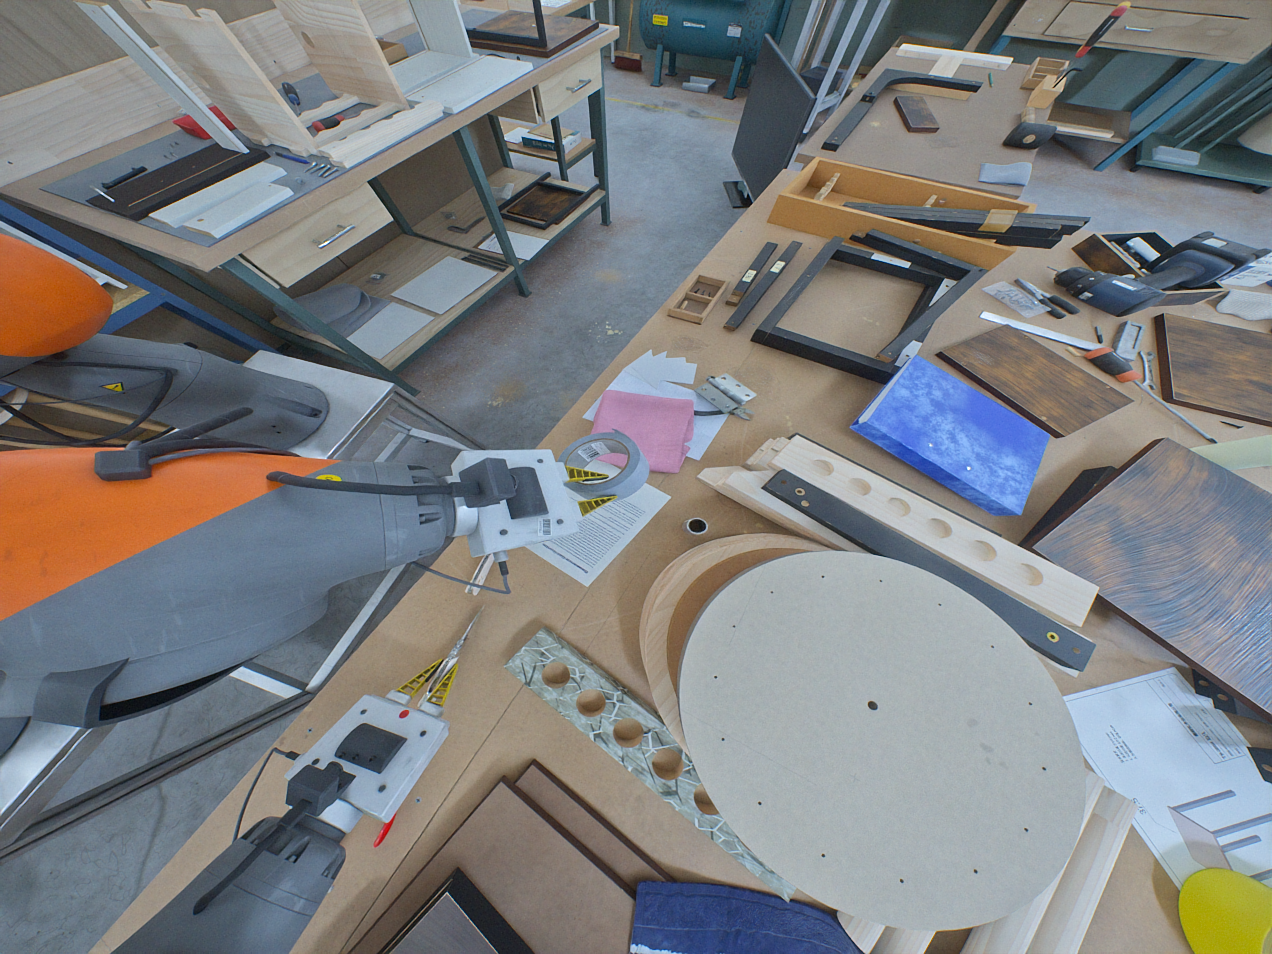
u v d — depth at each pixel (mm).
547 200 1739
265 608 165
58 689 126
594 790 409
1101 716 433
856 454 592
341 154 847
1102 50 2064
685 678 341
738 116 2531
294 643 1092
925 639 354
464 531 252
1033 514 544
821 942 353
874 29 1934
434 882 361
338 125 926
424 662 467
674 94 2694
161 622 137
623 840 384
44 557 119
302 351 1573
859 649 350
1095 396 621
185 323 1256
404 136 914
